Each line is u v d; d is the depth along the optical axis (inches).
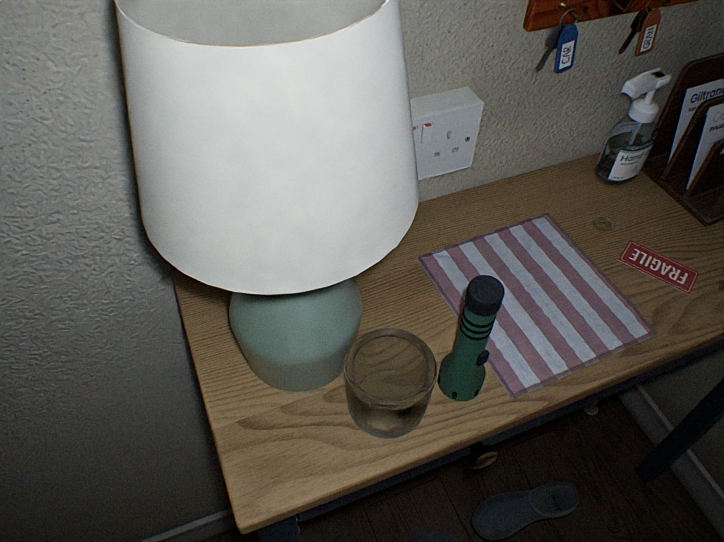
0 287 22.75
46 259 22.66
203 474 41.59
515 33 23.44
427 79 23.46
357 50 11.16
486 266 25.90
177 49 10.50
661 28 26.39
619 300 24.69
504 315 24.19
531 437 56.07
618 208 28.51
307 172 12.16
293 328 18.92
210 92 10.87
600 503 52.00
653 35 24.69
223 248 13.37
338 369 21.42
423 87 23.68
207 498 44.89
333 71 11.06
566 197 28.96
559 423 57.03
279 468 19.96
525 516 48.95
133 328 27.52
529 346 23.20
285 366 19.73
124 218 22.71
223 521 48.05
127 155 20.75
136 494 39.95
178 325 28.62
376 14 11.20
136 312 26.81
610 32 25.37
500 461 54.49
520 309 24.36
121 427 33.22
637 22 24.01
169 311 27.63
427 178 25.72
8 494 33.83
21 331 24.88
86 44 17.43
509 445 55.52
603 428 56.72
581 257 26.29
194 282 25.16
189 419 35.40
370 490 23.58
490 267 25.87
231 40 16.52
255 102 10.96
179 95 11.13
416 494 52.43
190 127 11.51
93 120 19.29
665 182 29.24
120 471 36.82
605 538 50.03
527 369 22.55
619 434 56.32
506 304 24.54
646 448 55.40
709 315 24.38
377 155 13.03
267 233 12.97
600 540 49.92
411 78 23.12
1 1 15.68
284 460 20.15
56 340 26.11
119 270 24.55
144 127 12.39
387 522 50.81
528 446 55.47
